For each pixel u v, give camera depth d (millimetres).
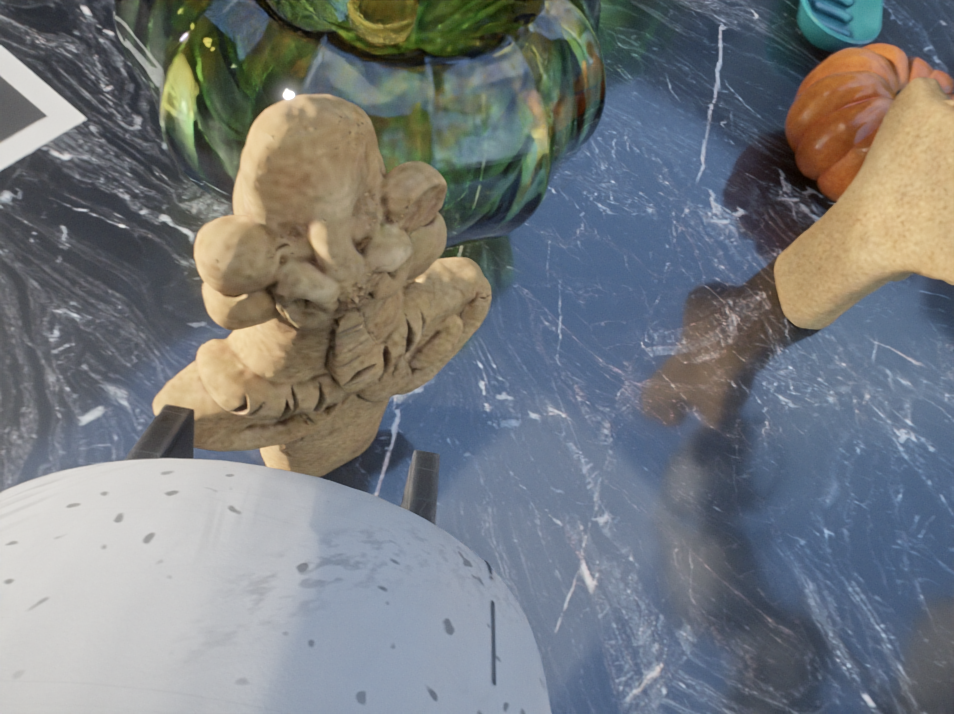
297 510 68
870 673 246
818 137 306
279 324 126
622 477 254
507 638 71
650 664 230
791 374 290
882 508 274
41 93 262
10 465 210
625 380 270
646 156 320
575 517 244
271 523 65
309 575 61
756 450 271
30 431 215
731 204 320
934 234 232
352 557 65
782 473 270
